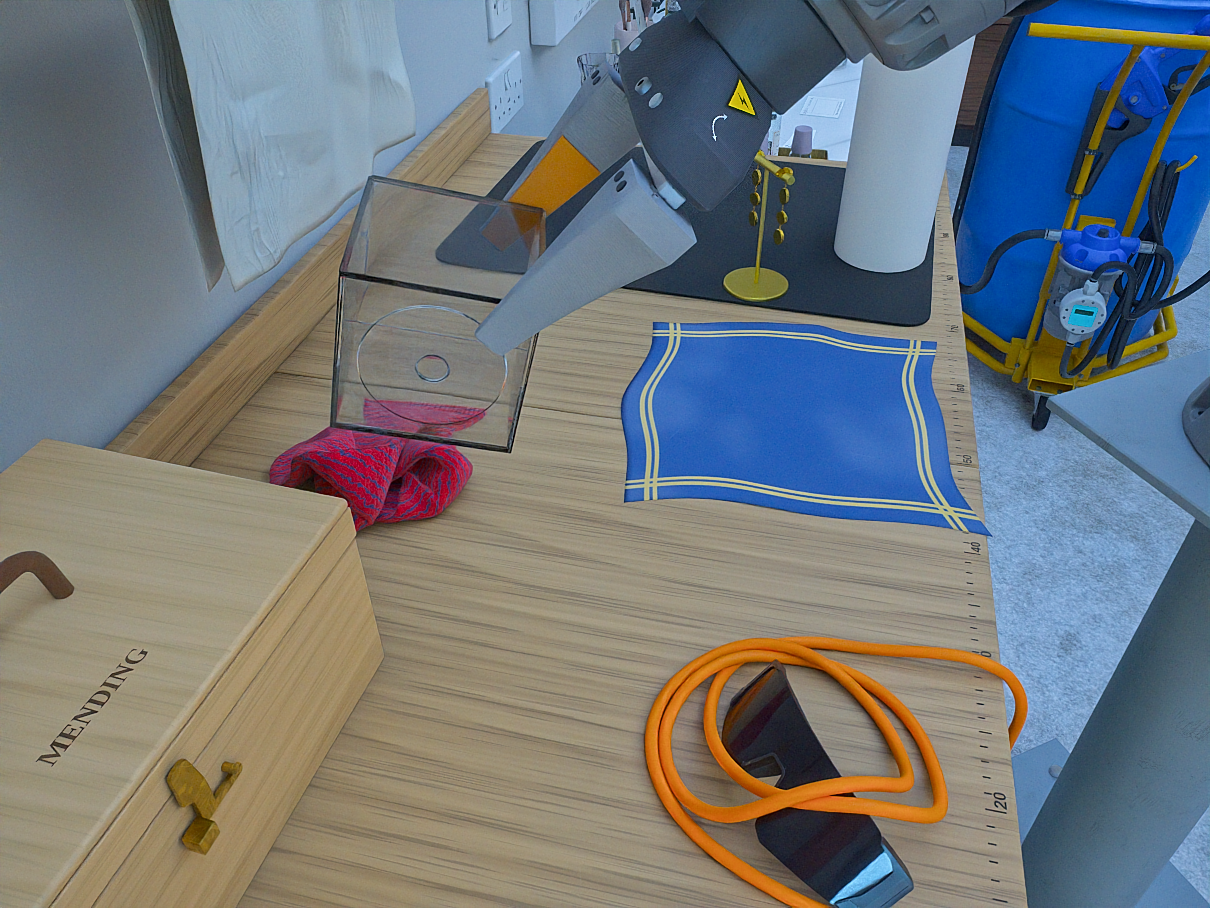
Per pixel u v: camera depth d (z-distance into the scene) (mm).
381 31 685
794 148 1369
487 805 512
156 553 476
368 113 688
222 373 762
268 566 468
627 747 539
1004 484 2074
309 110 583
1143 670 970
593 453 747
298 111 576
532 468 733
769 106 328
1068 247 1975
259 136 550
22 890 342
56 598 451
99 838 363
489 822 504
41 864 350
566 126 394
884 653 582
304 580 478
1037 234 1987
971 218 2313
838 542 667
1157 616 945
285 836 499
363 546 668
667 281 955
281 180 575
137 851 386
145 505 504
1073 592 1826
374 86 693
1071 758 1133
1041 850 1204
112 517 497
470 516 691
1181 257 2172
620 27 1846
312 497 508
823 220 1061
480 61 1310
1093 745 1071
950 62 834
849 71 1922
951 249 1012
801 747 481
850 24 307
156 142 701
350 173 664
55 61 600
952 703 560
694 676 564
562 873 482
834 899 458
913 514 688
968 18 299
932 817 463
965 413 783
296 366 847
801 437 759
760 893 473
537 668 583
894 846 492
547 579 641
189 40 470
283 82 562
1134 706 991
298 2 556
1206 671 901
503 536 674
